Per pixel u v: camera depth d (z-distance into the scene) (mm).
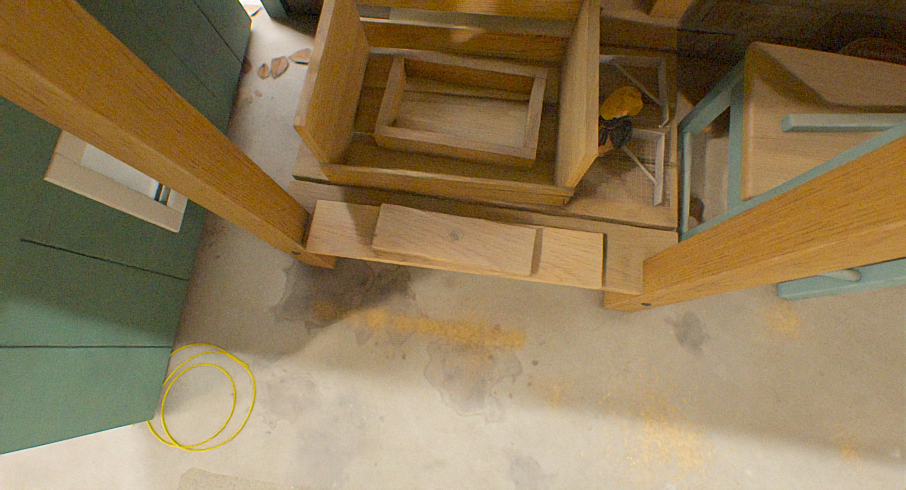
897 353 707
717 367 704
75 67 246
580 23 540
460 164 626
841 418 680
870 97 507
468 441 679
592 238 578
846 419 679
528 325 730
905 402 685
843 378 697
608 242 595
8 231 432
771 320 725
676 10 689
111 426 600
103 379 582
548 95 658
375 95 672
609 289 580
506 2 560
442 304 743
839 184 284
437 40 645
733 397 691
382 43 665
